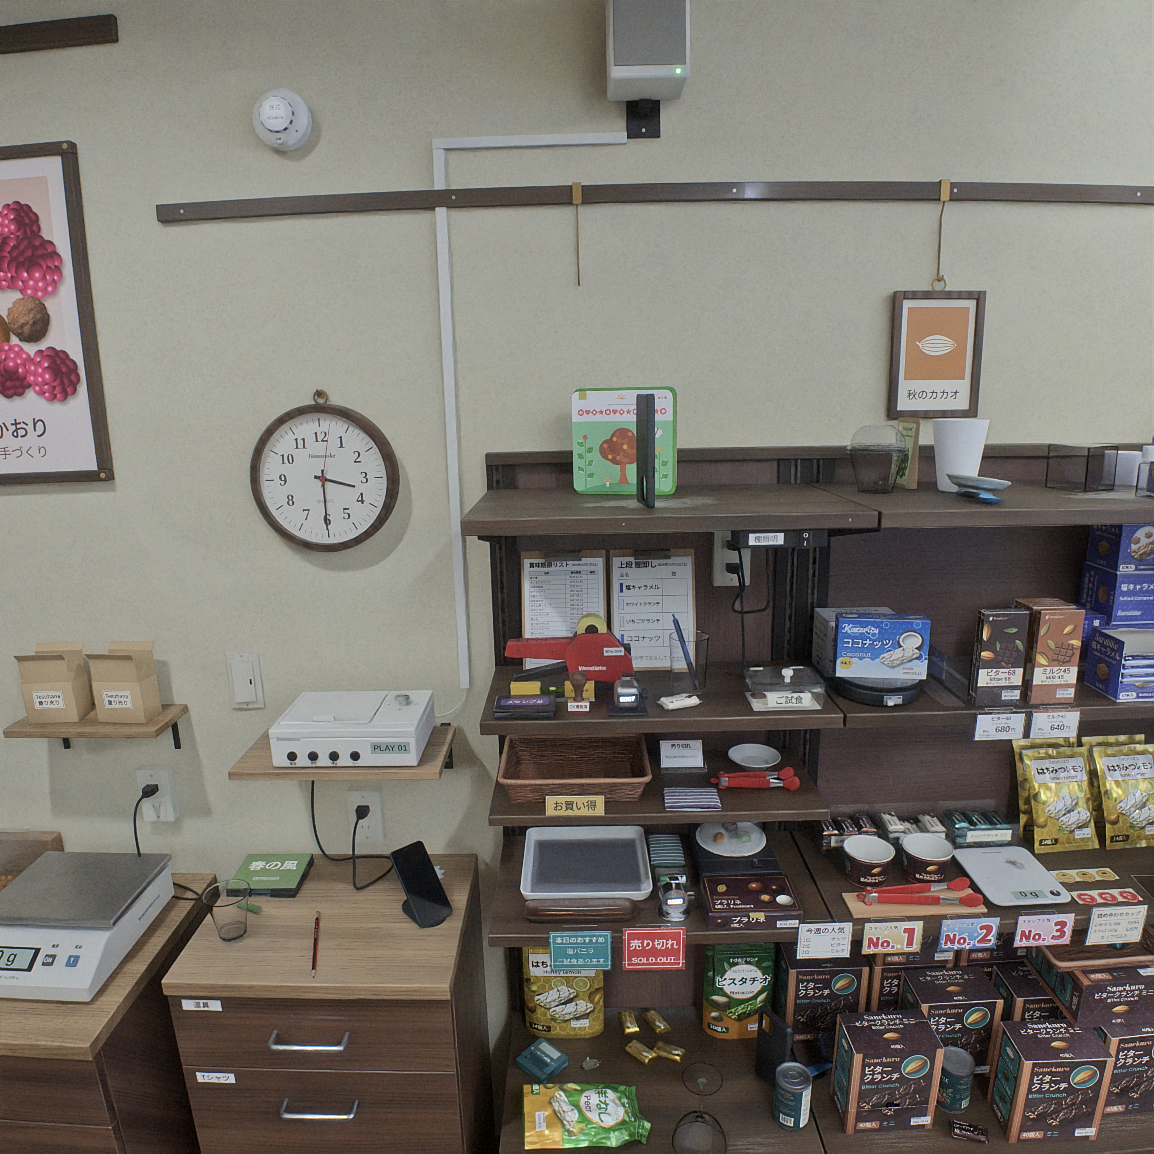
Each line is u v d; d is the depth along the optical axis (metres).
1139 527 1.380
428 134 1.390
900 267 1.429
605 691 1.421
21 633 1.608
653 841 1.609
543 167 1.400
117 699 1.523
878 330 1.454
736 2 1.334
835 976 1.600
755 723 1.294
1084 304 1.437
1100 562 1.446
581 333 1.464
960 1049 1.480
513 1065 1.608
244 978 1.324
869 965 1.626
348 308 1.458
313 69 1.366
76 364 1.471
